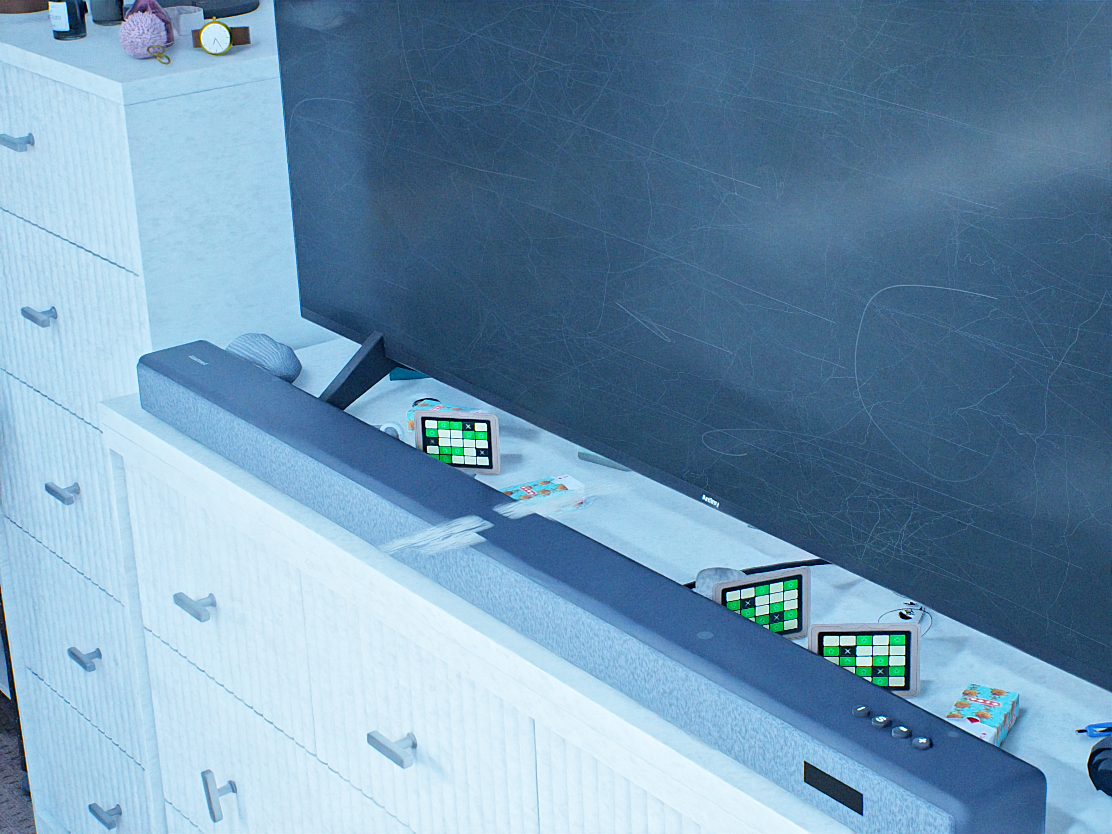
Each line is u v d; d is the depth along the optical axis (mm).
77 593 2880
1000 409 1593
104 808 3004
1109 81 1436
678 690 1640
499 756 1892
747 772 1610
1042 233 1517
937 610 1706
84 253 2577
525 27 1961
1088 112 1457
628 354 1958
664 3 1792
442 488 1953
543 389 2086
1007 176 1531
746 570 1922
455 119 2094
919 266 1625
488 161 2065
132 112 2355
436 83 2105
